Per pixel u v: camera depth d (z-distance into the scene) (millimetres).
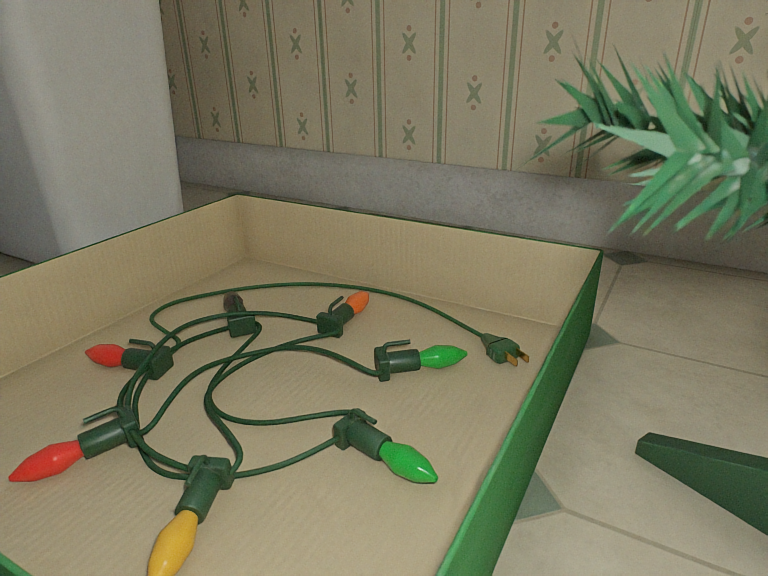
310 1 834
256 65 931
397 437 399
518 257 537
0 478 368
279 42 890
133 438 373
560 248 513
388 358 456
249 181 1034
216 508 342
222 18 929
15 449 394
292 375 473
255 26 901
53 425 417
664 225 697
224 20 928
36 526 331
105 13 617
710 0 593
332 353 462
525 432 304
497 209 803
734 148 162
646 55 642
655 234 707
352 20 811
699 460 343
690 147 157
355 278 650
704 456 340
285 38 881
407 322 556
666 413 423
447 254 575
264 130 977
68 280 516
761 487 315
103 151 655
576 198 739
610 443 393
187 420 420
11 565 209
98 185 660
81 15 595
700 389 450
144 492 355
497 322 553
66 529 329
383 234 605
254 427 411
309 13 842
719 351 502
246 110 980
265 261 712
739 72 604
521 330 537
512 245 535
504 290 559
